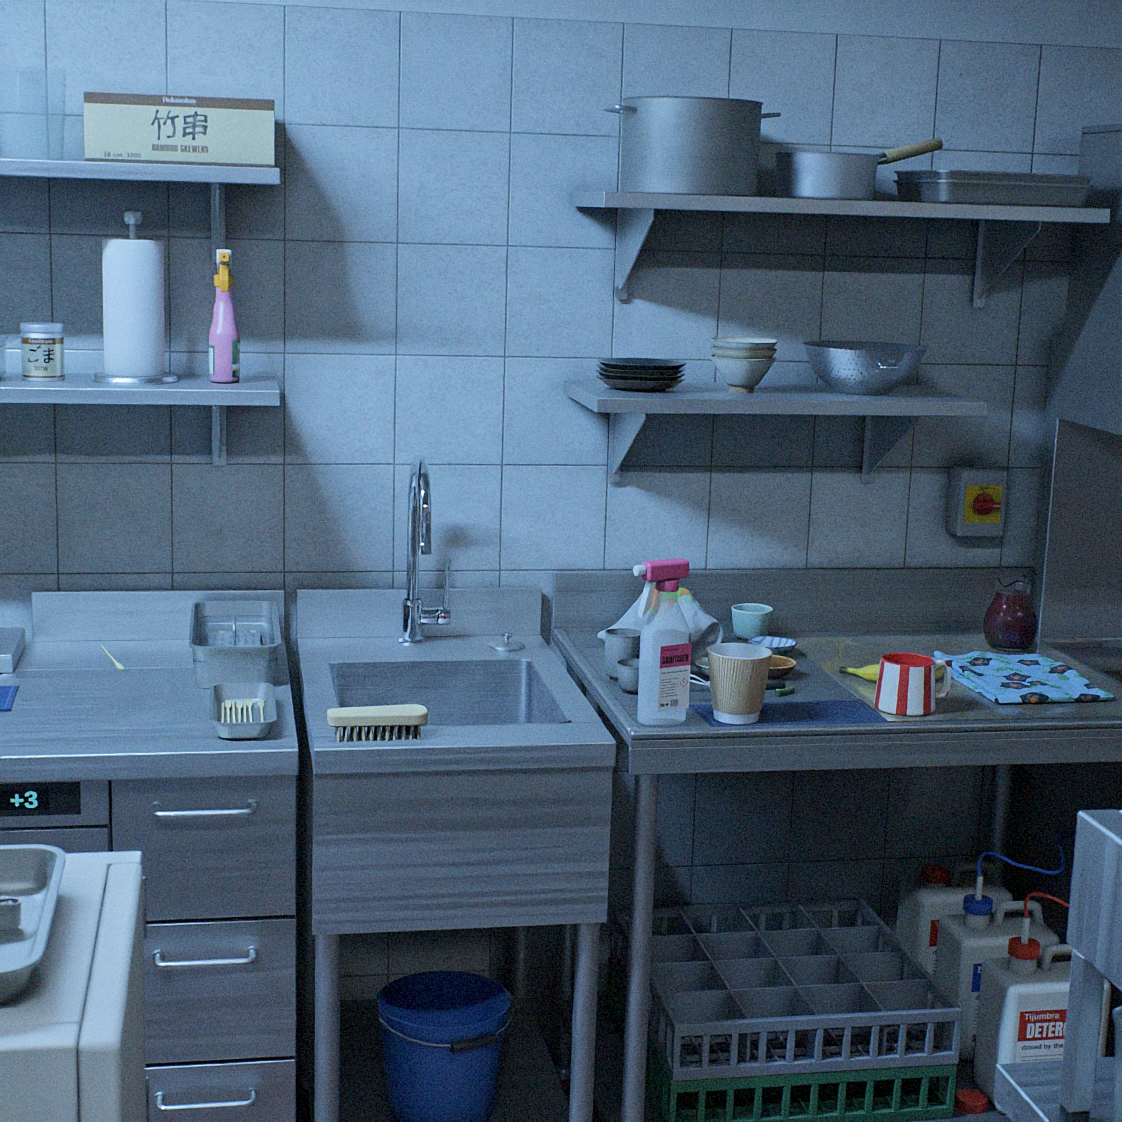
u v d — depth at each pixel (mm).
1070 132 3380
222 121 2877
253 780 2661
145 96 2847
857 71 3282
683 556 3404
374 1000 3417
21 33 3010
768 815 3541
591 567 3375
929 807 3603
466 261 3220
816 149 3297
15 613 3196
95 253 3101
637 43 3200
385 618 3300
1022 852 3575
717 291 3315
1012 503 3506
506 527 3330
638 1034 2845
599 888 2770
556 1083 3117
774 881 3572
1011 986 3012
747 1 3221
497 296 3242
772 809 3541
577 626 3371
